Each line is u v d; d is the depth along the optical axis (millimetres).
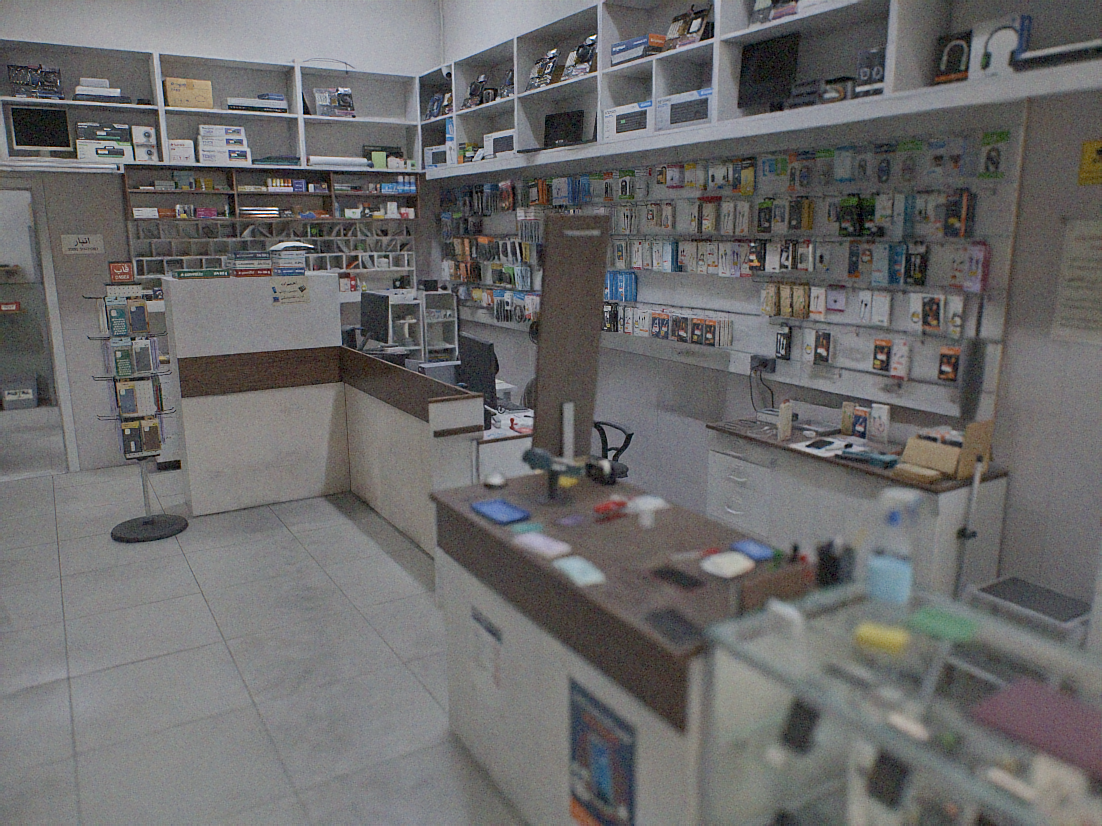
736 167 4291
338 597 4133
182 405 5161
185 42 6211
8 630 3816
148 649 3631
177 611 3995
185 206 6235
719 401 4689
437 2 7121
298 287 5392
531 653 2402
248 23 6405
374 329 5800
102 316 4750
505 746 2631
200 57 6033
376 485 5332
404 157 7199
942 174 3254
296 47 6611
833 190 3844
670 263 4731
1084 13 2870
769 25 3652
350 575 4395
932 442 3238
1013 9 3070
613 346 5455
